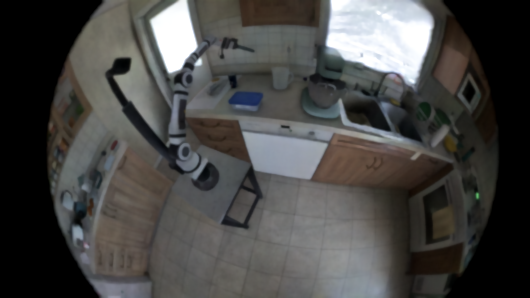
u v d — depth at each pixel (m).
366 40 0.616
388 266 0.719
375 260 0.820
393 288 0.491
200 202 0.636
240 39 0.830
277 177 1.491
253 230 1.160
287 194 1.372
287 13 0.439
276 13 0.447
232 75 0.841
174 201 1.305
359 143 0.758
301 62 0.930
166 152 0.484
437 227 0.435
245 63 1.021
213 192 0.672
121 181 0.654
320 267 0.900
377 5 0.329
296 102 0.795
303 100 0.755
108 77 0.141
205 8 0.569
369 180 1.110
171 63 1.137
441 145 0.559
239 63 1.027
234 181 0.711
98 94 0.442
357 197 1.286
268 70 1.039
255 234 1.137
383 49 0.606
